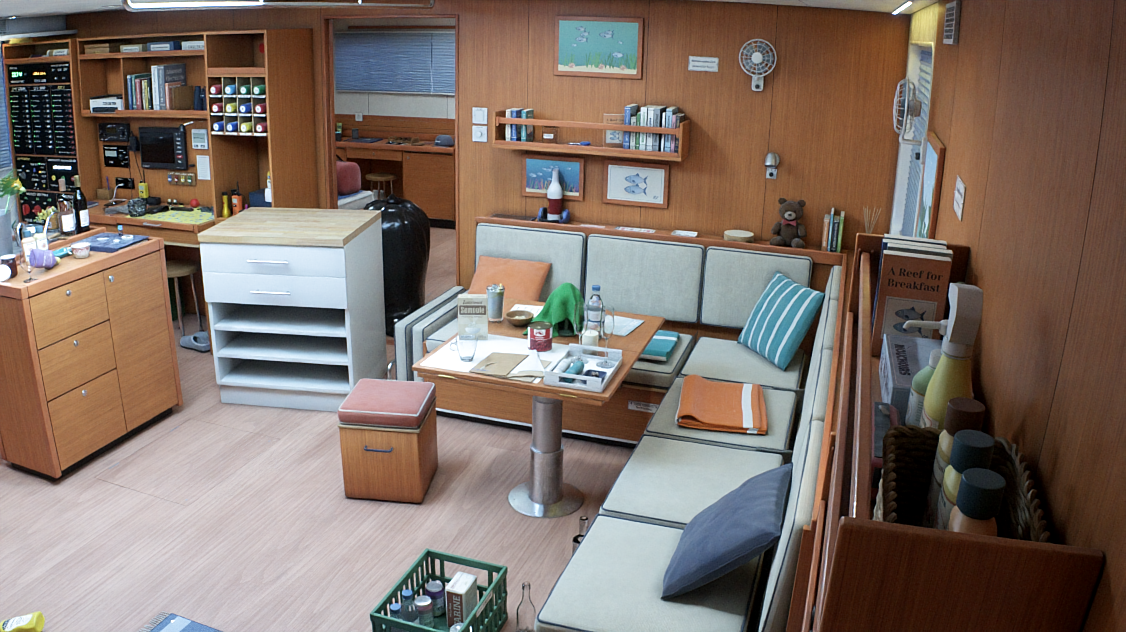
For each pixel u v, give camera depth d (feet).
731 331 14.859
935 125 7.836
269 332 14.292
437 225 27.678
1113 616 1.792
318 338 15.312
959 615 2.082
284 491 12.172
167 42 16.648
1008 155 3.994
